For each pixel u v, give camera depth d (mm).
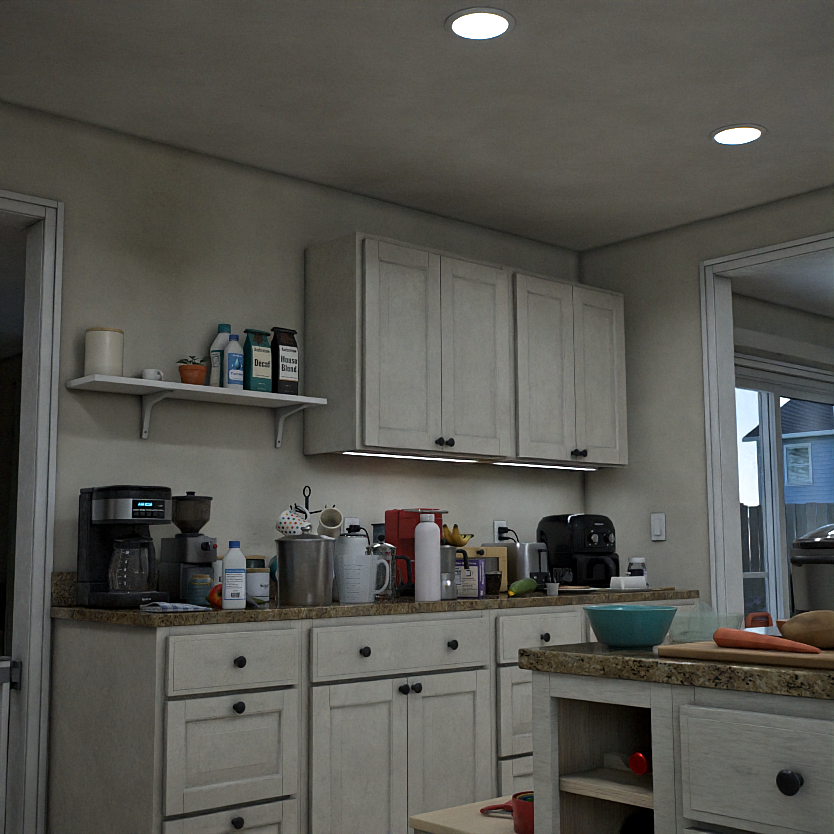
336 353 3963
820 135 3760
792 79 3311
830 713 1425
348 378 3901
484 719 3635
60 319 3486
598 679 1703
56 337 3471
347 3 2837
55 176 3535
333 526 3880
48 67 3200
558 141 3801
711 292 4648
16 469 7352
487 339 4284
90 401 3543
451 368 4141
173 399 3739
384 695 3372
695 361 4692
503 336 4342
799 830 1423
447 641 3558
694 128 3691
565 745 1814
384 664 3381
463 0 2825
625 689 1665
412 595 4101
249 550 3881
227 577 3166
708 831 1532
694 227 4746
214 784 2974
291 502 4016
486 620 3682
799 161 4010
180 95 3401
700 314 4691
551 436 4480
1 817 3291
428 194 4356
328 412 3972
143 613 2971
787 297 6168
